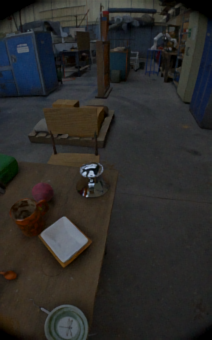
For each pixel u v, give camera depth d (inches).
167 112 125.19
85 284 15.48
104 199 23.60
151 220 54.10
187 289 38.30
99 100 146.84
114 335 31.57
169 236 49.70
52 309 13.71
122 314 34.86
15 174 27.62
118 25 371.52
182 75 144.38
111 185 25.70
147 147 87.43
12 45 129.67
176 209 57.27
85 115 43.82
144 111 126.22
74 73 257.55
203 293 37.22
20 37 124.58
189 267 42.46
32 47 129.86
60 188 25.29
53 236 18.39
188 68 126.53
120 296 37.84
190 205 58.45
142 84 194.50
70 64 325.39
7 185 25.80
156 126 106.40
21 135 99.17
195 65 119.38
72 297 14.56
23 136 98.12
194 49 112.02
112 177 27.09
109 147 87.68
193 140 93.18
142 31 410.12
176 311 34.73
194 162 77.51
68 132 47.57
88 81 207.91
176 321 33.06
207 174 70.99
